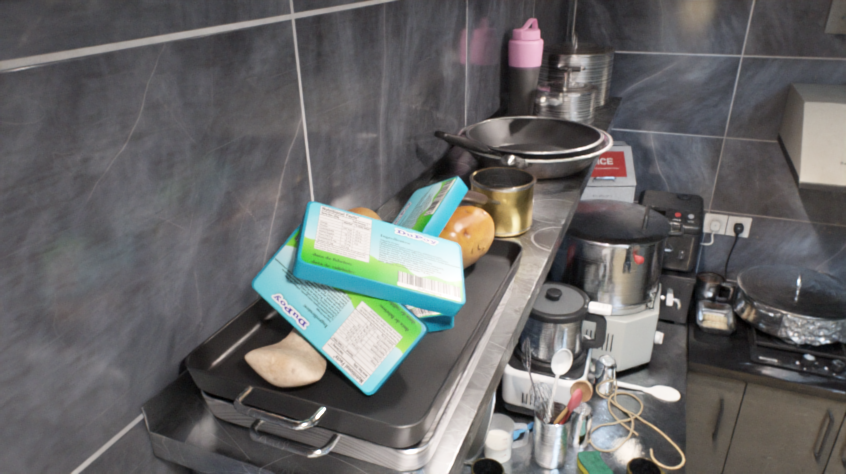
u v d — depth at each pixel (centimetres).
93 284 46.3
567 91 134.0
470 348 55.7
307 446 51.7
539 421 163.2
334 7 72.5
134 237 49.3
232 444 52.1
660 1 221.9
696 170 241.8
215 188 57.5
